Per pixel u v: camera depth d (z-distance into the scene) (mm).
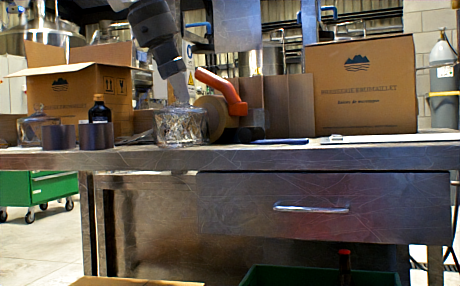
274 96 1094
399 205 709
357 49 1096
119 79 1394
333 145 760
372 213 723
